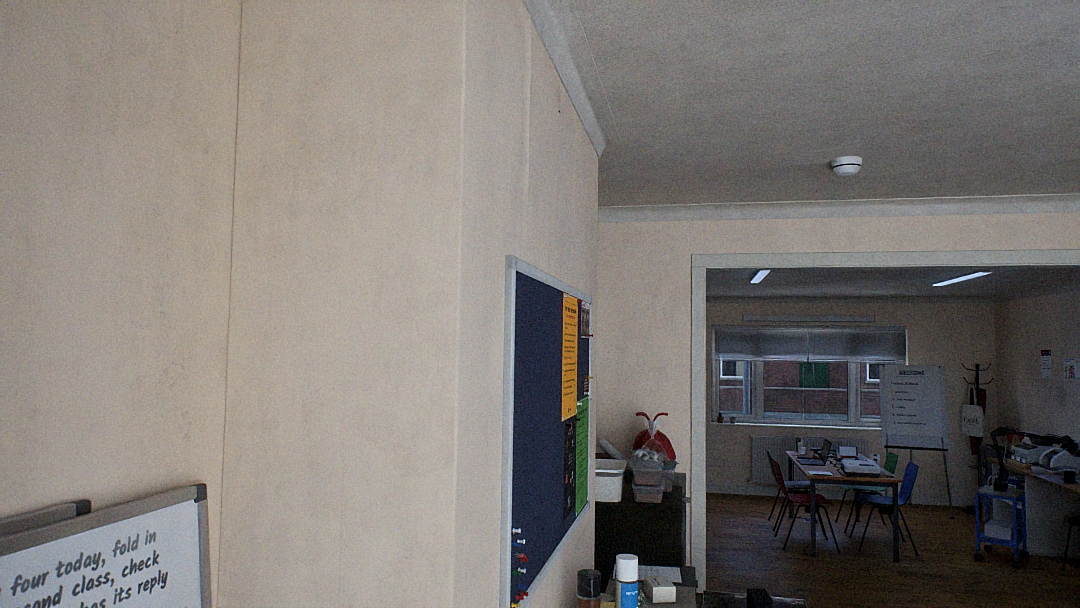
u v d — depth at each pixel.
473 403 0.984
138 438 0.833
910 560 6.265
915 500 8.611
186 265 0.912
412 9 0.964
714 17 1.453
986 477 7.550
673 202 3.288
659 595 1.928
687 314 3.356
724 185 2.934
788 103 1.952
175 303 0.893
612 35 1.544
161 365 0.869
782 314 9.079
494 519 1.090
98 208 0.777
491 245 1.071
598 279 3.454
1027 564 6.195
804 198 3.162
